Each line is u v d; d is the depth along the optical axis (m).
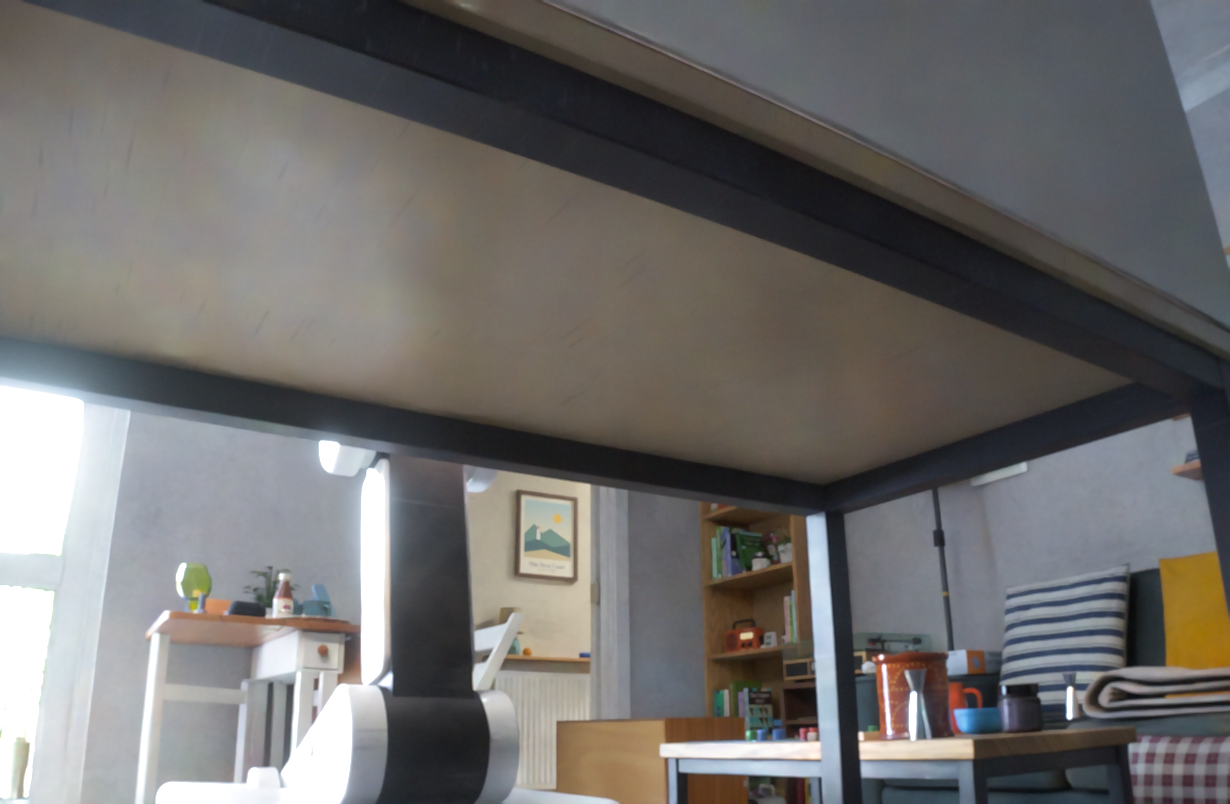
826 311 0.756
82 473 3.079
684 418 1.010
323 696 2.413
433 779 0.962
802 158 0.551
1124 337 0.731
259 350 0.821
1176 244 0.814
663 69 0.494
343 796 0.933
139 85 0.474
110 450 3.129
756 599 4.158
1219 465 0.818
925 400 0.960
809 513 1.278
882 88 0.599
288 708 3.065
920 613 3.358
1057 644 2.434
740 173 0.518
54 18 0.422
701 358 0.850
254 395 0.891
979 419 1.020
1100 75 0.829
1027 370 0.879
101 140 0.518
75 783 2.784
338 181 0.570
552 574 5.078
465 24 0.441
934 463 1.119
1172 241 0.811
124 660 2.839
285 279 0.693
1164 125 0.890
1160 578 2.371
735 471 1.200
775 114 0.536
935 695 1.423
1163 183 0.840
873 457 1.158
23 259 0.649
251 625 2.350
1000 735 1.380
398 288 0.711
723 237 0.643
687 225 0.627
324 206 0.597
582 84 0.472
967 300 0.648
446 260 0.671
